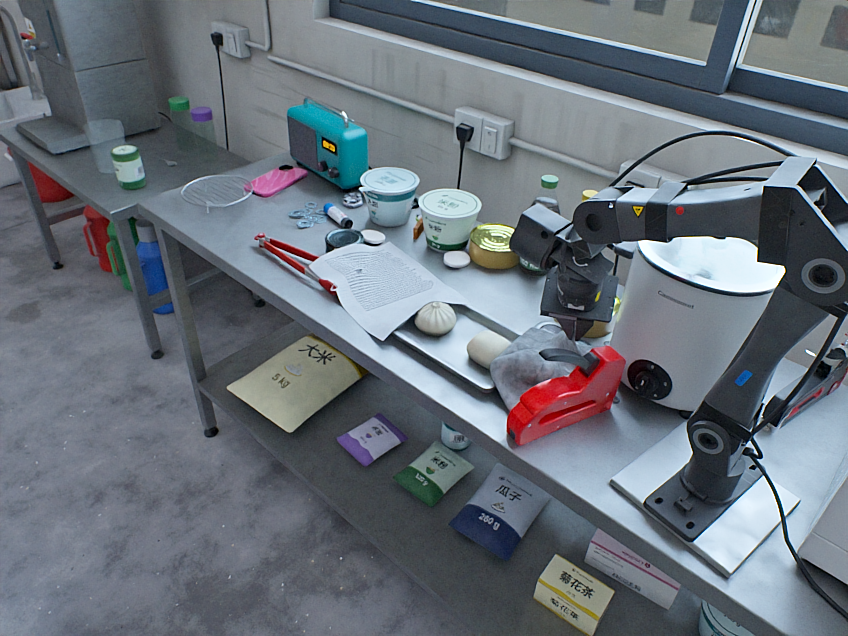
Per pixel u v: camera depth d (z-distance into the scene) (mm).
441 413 1022
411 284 1282
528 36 1438
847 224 645
